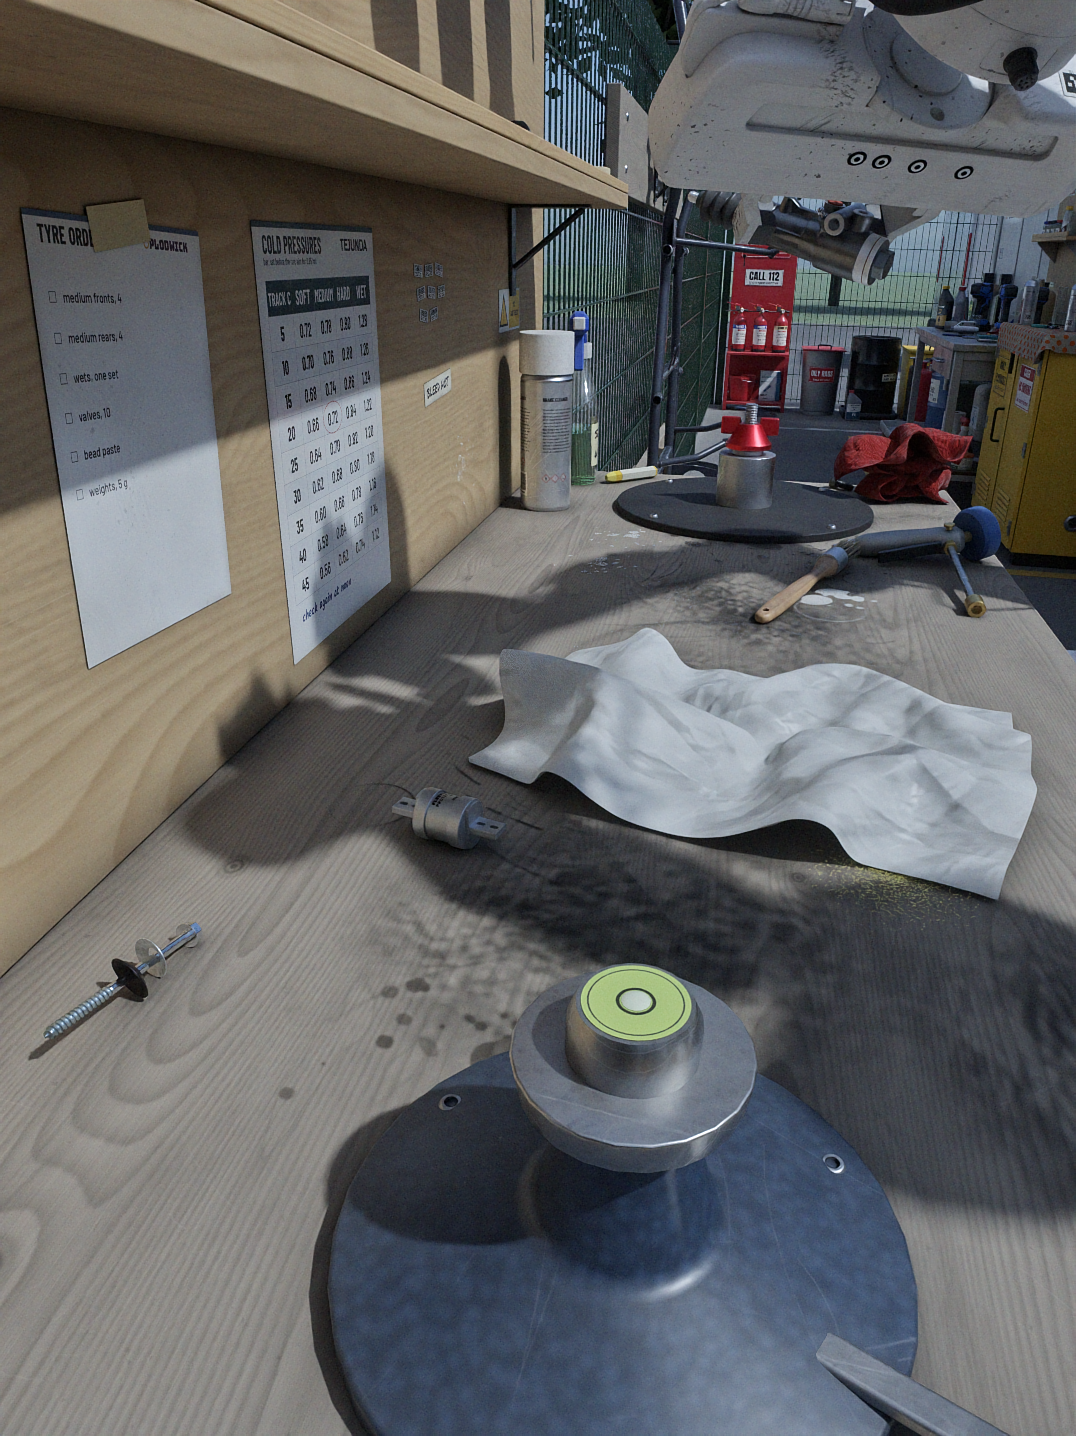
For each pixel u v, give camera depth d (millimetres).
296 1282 316
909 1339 286
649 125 422
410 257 880
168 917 493
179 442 549
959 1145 368
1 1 229
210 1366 290
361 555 834
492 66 1067
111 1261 321
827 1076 400
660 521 1189
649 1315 279
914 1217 339
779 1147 343
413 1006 437
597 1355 271
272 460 662
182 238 530
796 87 374
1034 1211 341
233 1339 298
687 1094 268
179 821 576
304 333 688
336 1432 274
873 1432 262
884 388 7741
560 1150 292
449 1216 314
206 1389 284
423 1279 297
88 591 483
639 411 3183
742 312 7967
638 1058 262
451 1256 301
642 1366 269
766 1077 400
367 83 438
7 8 236
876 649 838
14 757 443
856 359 7742
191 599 578
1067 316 3934
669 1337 275
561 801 602
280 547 687
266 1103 385
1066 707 733
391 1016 431
